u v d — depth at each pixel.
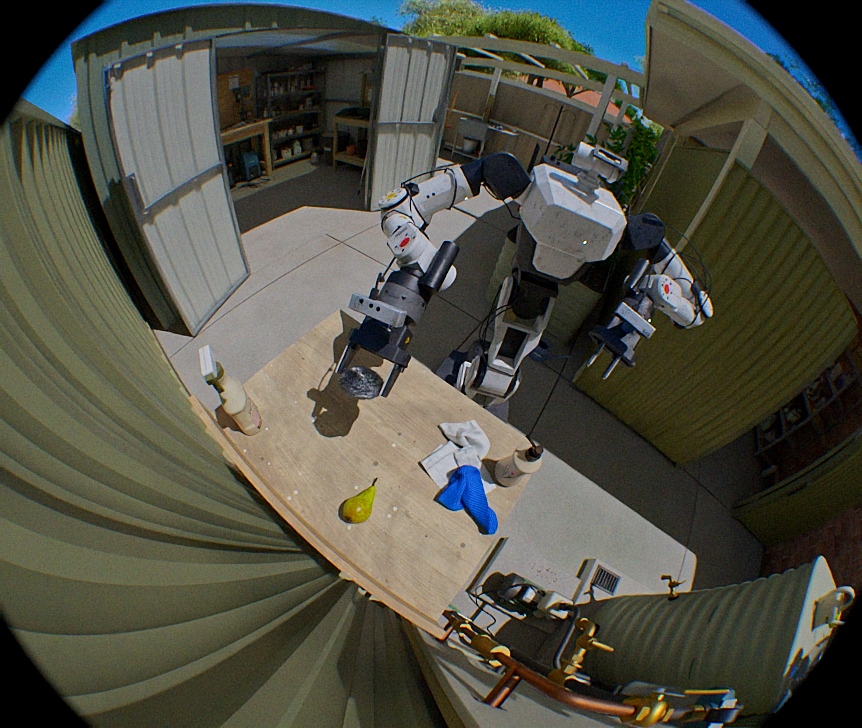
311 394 0.736
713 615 0.448
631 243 0.625
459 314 2.214
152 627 0.106
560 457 1.669
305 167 3.679
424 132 2.430
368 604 0.931
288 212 2.800
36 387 0.116
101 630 0.053
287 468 0.620
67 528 0.082
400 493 0.634
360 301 0.448
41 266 0.170
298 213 2.800
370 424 0.717
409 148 2.524
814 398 1.245
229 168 2.817
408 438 0.711
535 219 0.634
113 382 0.425
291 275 2.217
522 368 2.013
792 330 0.679
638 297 0.541
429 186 0.651
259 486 0.497
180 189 1.143
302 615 0.412
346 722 0.159
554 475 1.597
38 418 0.118
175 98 0.717
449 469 0.676
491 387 1.123
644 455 1.747
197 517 0.415
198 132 1.024
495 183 0.613
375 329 0.507
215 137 1.168
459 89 3.911
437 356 1.960
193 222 1.370
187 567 0.225
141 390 0.527
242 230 2.536
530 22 3.526
